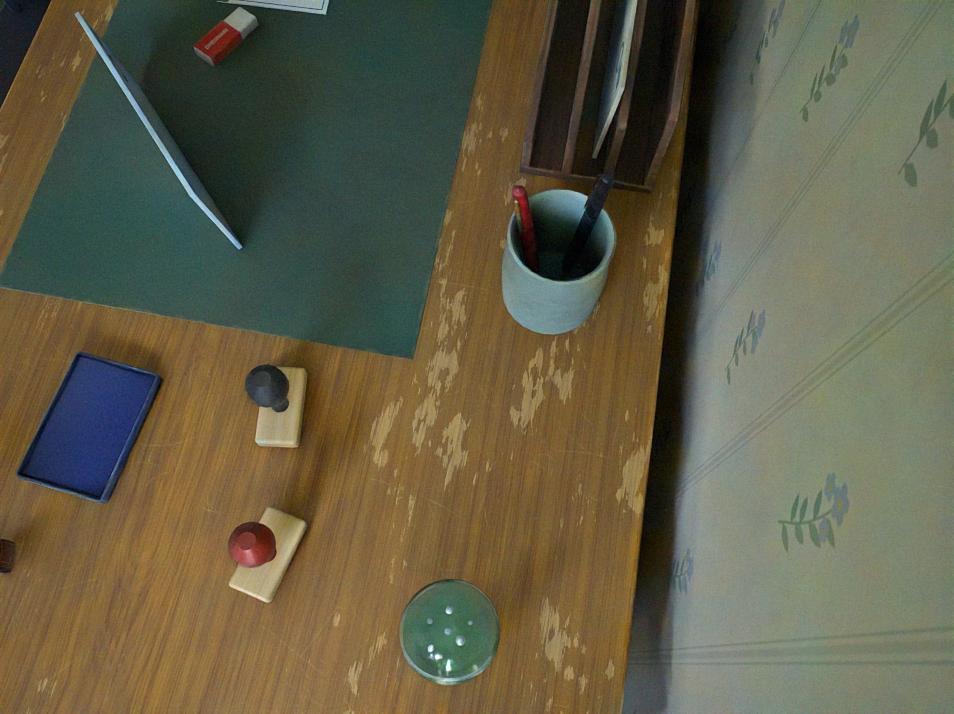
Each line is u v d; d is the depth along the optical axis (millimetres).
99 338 679
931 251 325
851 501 358
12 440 647
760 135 634
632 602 620
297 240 715
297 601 611
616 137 674
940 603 276
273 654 598
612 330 695
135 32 787
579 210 639
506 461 653
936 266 319
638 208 738
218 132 751
